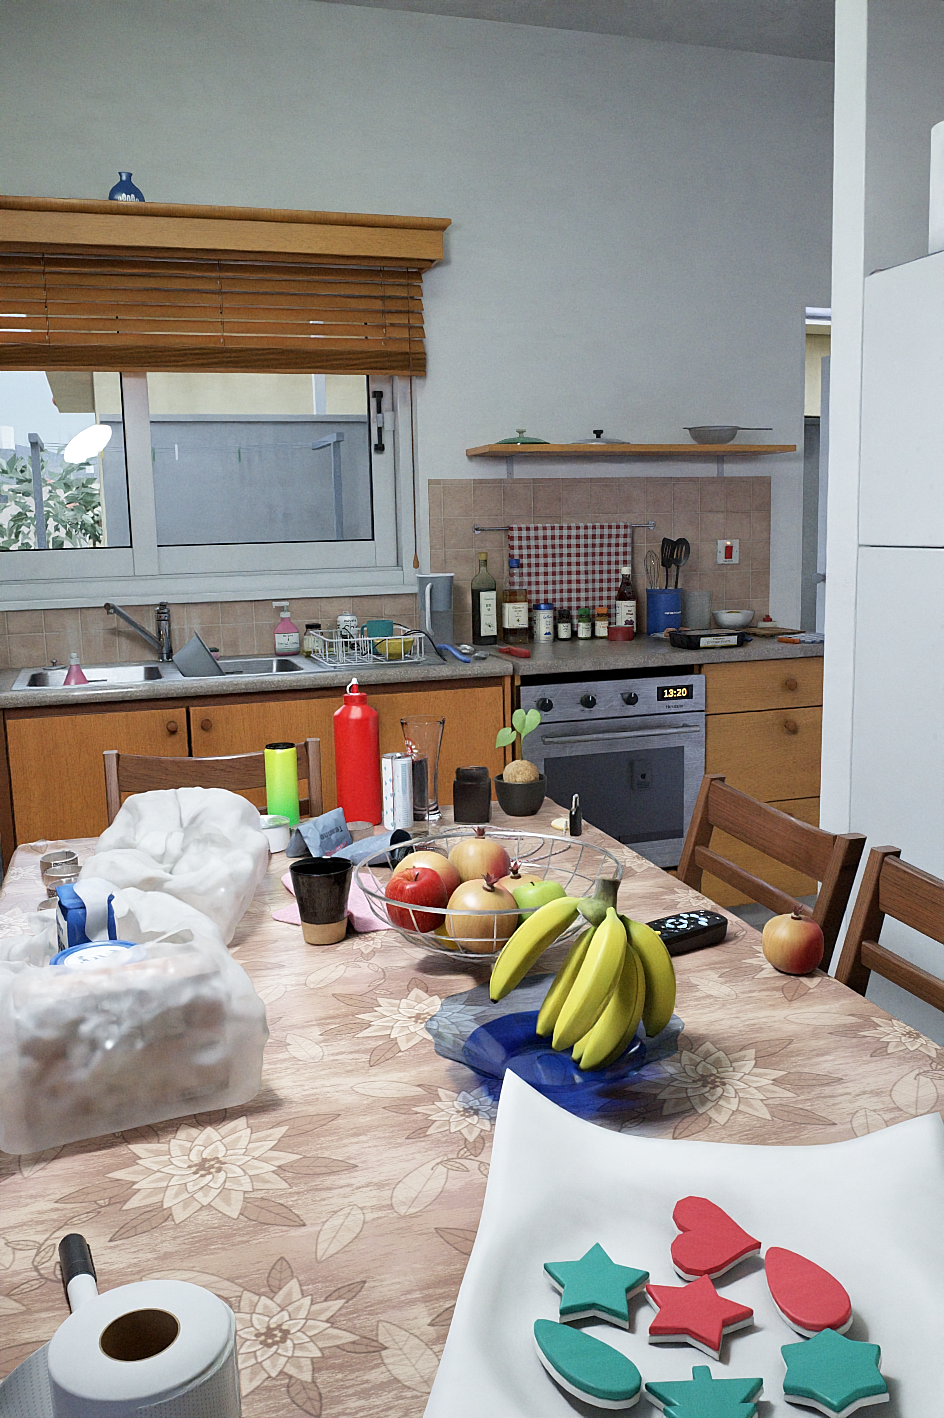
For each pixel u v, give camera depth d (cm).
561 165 371.0
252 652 362.5
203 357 337.9
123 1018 105.6
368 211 354.5
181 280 335.1
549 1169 88.7
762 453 394.6
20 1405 58.5
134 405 348.5
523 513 383.4
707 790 186.8
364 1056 117.9
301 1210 91.2
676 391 394.8
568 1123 95.2
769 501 411.1
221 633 358.7
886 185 216.2
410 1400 70.7
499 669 323.5
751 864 361.6
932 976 136.3
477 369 372.3
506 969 117.6
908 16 212.5
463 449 374.8
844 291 222.8
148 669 337.3
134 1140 102.2
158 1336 61.4
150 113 331.4
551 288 376.0
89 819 297.0
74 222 314.2
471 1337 71.8
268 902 167.5
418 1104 107.8
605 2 346.1
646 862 182.8
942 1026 205.3
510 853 189.7
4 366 321.8
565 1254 83.5
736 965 139.6
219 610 357.5
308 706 310.4
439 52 354.0
